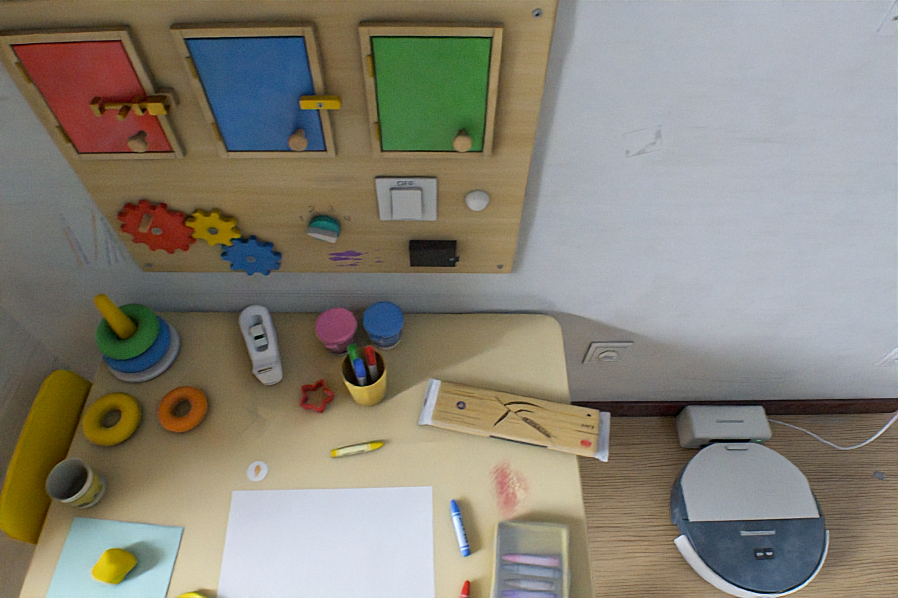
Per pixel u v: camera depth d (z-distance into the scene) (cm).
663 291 96.4
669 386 128.2
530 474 83.8
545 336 97.4
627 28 56.9
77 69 57.4
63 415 87.6
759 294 97.2
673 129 67.7
